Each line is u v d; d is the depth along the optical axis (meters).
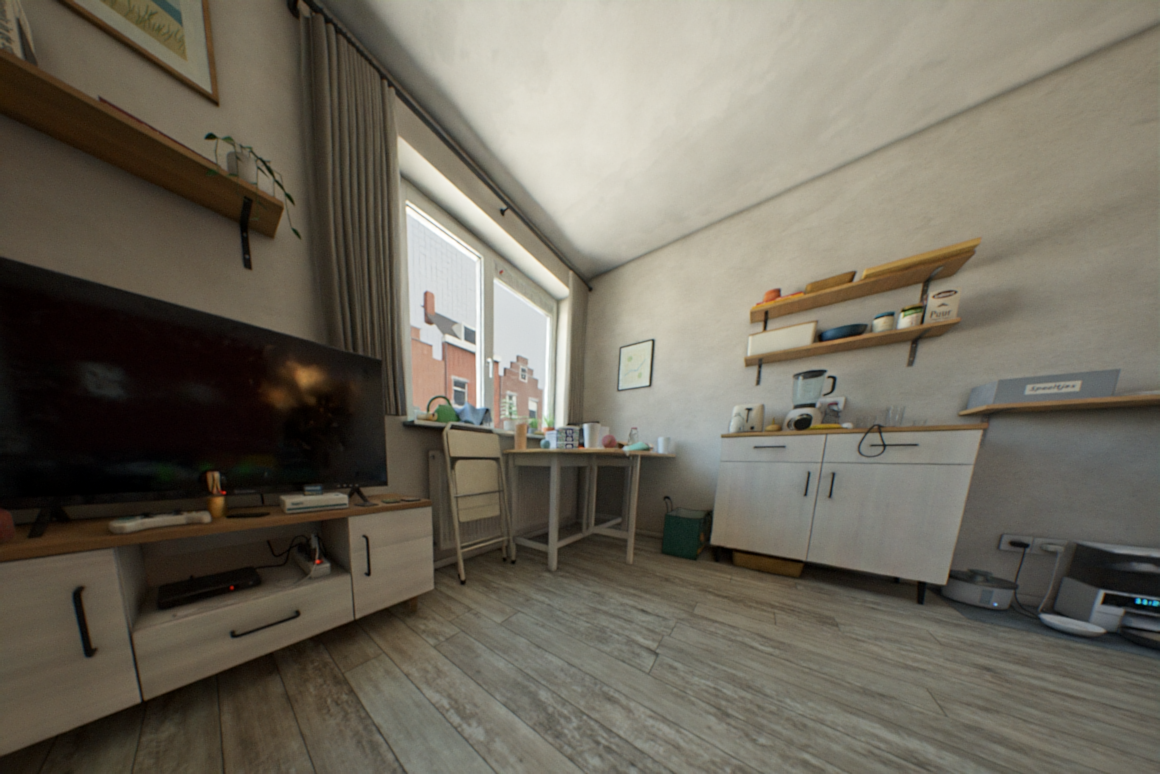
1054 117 1.223
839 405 1.699
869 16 1.075
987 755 0.650
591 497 1.940
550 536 1.666
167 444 0.755
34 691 0.544
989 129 1.321
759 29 1.111
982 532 1.428
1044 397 1.185
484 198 1.706
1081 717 0.753
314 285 1.129
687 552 1.925
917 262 1.352
